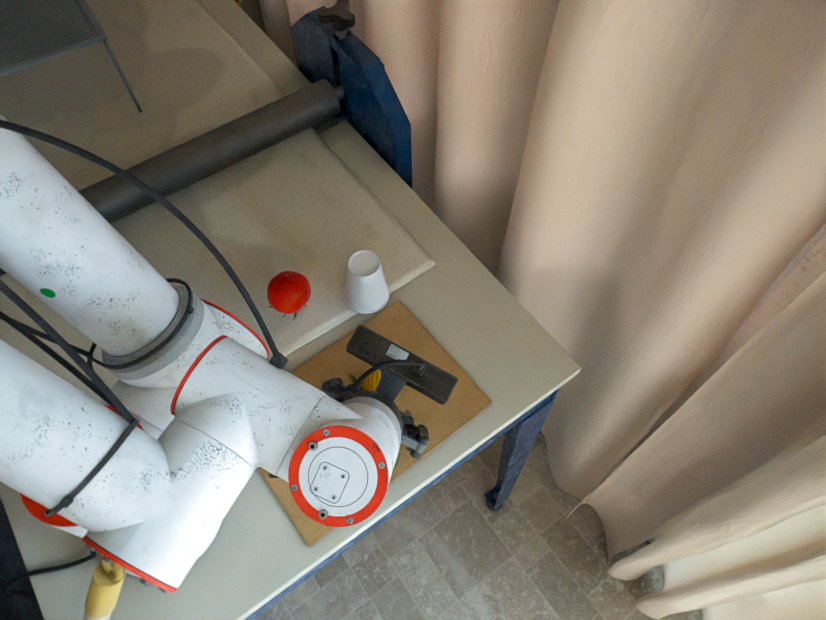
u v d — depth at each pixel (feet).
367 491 1.580
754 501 2.837
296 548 2.454
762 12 1.985
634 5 2.176
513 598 5.004
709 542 3.462
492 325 2.967
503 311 3.007
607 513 5.024
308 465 1.586
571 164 2.836
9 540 2.936
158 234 3.266
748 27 2.063
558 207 3.075
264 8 5.046
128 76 3.921
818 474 2.403
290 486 1.590
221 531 2.491
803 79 1.762
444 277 3.115
